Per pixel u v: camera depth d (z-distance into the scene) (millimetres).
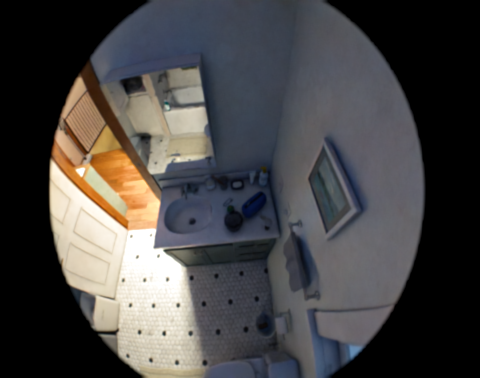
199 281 1915
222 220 1339
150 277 1939
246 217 1311
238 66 825
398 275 297
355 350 528
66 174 1317
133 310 1748
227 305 1783
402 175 290
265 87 924
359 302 430
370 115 362
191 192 1482
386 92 301
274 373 909
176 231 1437
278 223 1341
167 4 578
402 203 294
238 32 705
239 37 722
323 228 587
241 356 1532
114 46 662
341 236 524
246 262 2010
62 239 1183
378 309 331
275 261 1545
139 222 2310
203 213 1525
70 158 2565
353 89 407
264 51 777
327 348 635
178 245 1247
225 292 1850
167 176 1440
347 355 558
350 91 420
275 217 1338
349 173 466
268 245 1505
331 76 495
